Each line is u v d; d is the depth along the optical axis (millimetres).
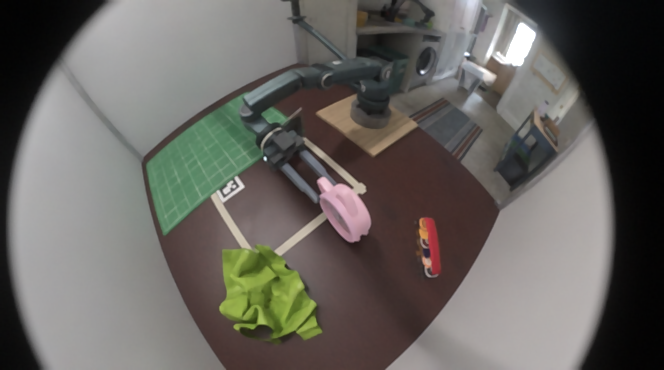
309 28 476
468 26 1087
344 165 580
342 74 372
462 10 791
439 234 487
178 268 497
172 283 465
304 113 679
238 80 761
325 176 386
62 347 62
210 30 454
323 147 610
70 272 142
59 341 62
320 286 464
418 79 1809
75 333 99
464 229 486
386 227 505
